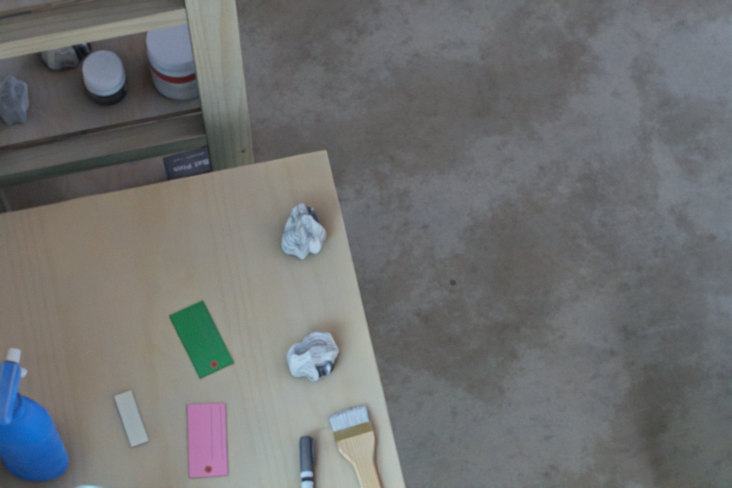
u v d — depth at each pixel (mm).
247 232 2860
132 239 2857
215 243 2854
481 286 3803
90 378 2777
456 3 4037
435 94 3959
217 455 2732
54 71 3051
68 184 3377
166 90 3008
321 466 2728
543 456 3674
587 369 3738
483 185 3883
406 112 3944
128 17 2691
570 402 3714
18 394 2531
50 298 2823
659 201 3869
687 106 3947
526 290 3799
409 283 3805
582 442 3684
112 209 2875
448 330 3769
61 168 3022
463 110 3945
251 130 3929
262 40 4006
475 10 4031
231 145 3072
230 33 2777
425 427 3696
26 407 2546
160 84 3003
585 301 3790
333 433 2739
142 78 3046
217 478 2722
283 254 2847
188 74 2963
